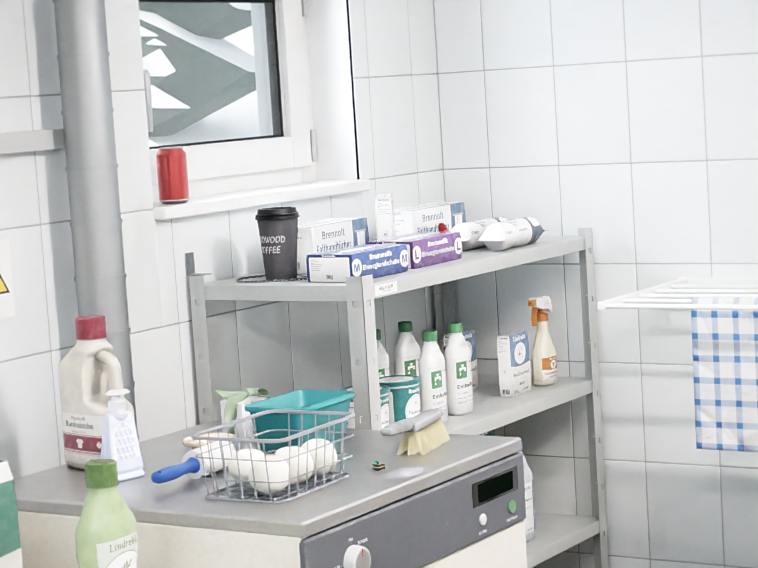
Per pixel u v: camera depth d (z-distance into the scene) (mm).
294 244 4107
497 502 3510
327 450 3288
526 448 5014
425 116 4970
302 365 4510
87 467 2842
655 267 4748
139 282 4010
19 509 3327
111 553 2831
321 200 4572
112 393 3397
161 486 3340
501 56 4911
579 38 4784
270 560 3038
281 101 4664
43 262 3766
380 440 3646
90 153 3720
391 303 4837
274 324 4415
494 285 5006
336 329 4629
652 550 4850
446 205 4662
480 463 3460
